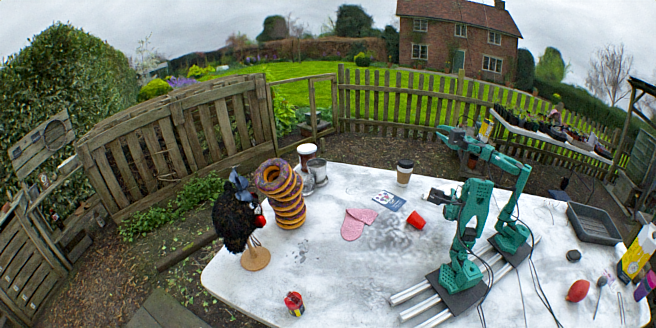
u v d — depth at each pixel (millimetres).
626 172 1202
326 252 602
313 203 790
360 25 20481
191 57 17414
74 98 1562
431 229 649
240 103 2061
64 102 1394
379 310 444
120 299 966
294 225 671
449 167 2390
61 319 520
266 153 2517
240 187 474
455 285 428
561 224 557
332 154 2750
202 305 1088
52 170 1310
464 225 425
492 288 436
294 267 560
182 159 1838
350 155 2700
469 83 2333
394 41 14831
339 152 2788
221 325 994
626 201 1151
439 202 572
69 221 1119
